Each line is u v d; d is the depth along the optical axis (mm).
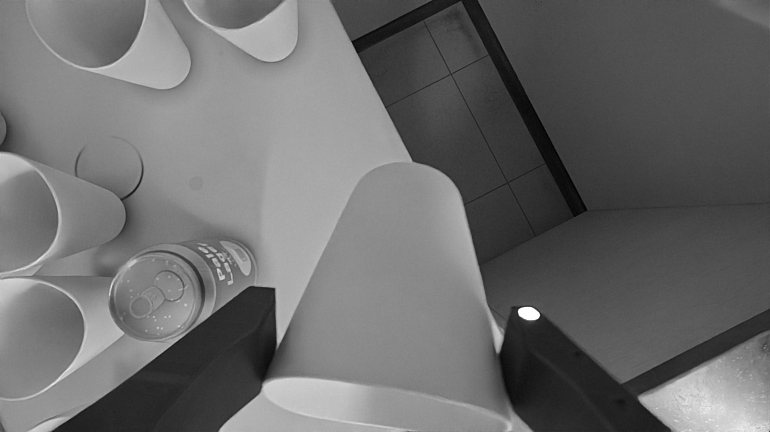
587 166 1078
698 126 700
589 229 979
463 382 110
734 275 492
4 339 294
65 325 339
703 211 736
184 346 104
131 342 368
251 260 349
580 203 1201
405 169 167
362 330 114
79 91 374
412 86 1284
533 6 966
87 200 305
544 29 969
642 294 554
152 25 284
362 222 148
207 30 376
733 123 639
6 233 310
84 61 299
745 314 416
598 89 891
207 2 311
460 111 1283
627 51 765
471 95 1284
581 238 940
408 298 122
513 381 123
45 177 272
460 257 143
